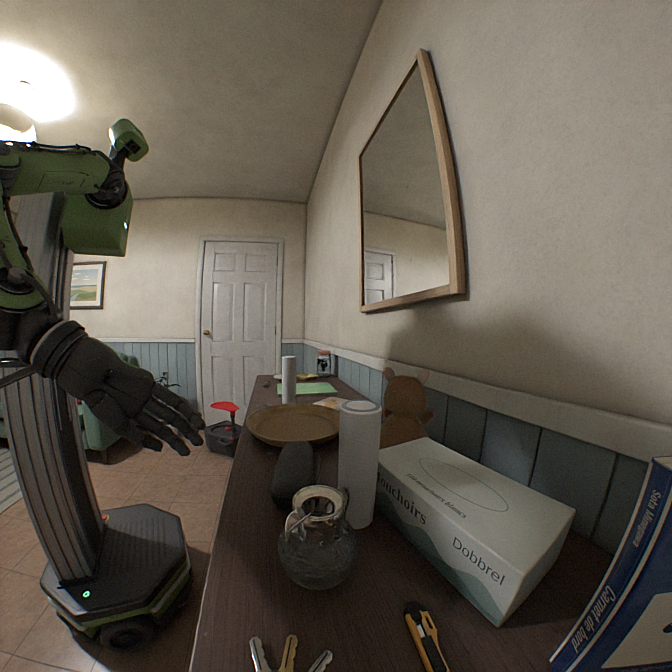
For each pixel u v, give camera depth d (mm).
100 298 1918
